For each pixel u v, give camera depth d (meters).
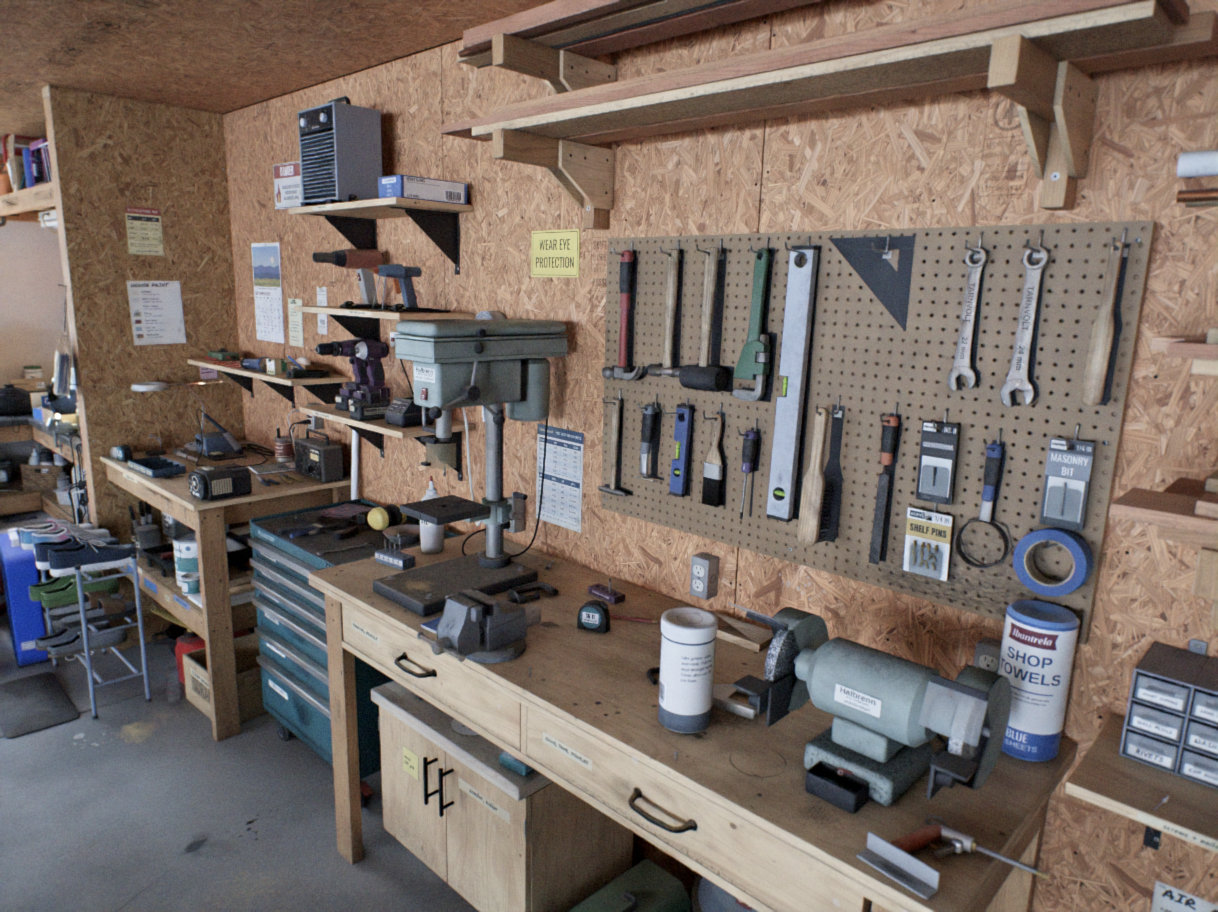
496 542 2.244
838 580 1.806
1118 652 1.437
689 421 1.985
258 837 2.513
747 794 1.319
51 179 3.550
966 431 1.543
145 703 3.284
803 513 1.709
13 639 3.532
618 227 2.116
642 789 1.481
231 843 2.483
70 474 4.601
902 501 1.651
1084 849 1.521
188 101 3.426
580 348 2.274
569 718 1.554
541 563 2.397
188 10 2.261
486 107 2.413
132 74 2.994
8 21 2.403
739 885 1.349
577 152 1.994
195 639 3.408
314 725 2.725
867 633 1.774
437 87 2.561
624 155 2.069
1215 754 1.229
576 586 2.220
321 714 2.675
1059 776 1.427
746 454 1.856
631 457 2.160
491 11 2.202
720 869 1.374
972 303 1.487
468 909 2.246
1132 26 1.054
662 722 1.513
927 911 1.084
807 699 1.497
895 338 1.615
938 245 1.533
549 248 2.303
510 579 2.173
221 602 2.945
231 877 2.342
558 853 2.022
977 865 1.168
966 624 1.619
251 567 3.441
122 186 3.425
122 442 3.586
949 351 1.545
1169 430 1.340
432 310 2.525
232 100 3.384
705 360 1.884
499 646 1.787
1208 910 1.393
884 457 1.630
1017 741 1.435
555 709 1.580
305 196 2.787
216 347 3.810
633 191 2.064
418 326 1.948
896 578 1.683
